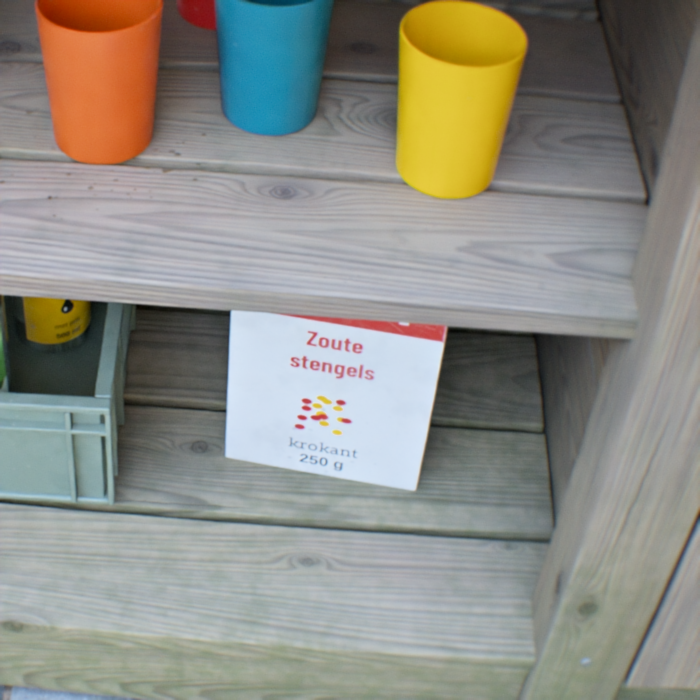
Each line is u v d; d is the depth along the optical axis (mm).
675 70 778
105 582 1008
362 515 1050
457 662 961
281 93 842
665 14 802
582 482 861
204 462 1090
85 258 787
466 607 986
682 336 715
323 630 975
